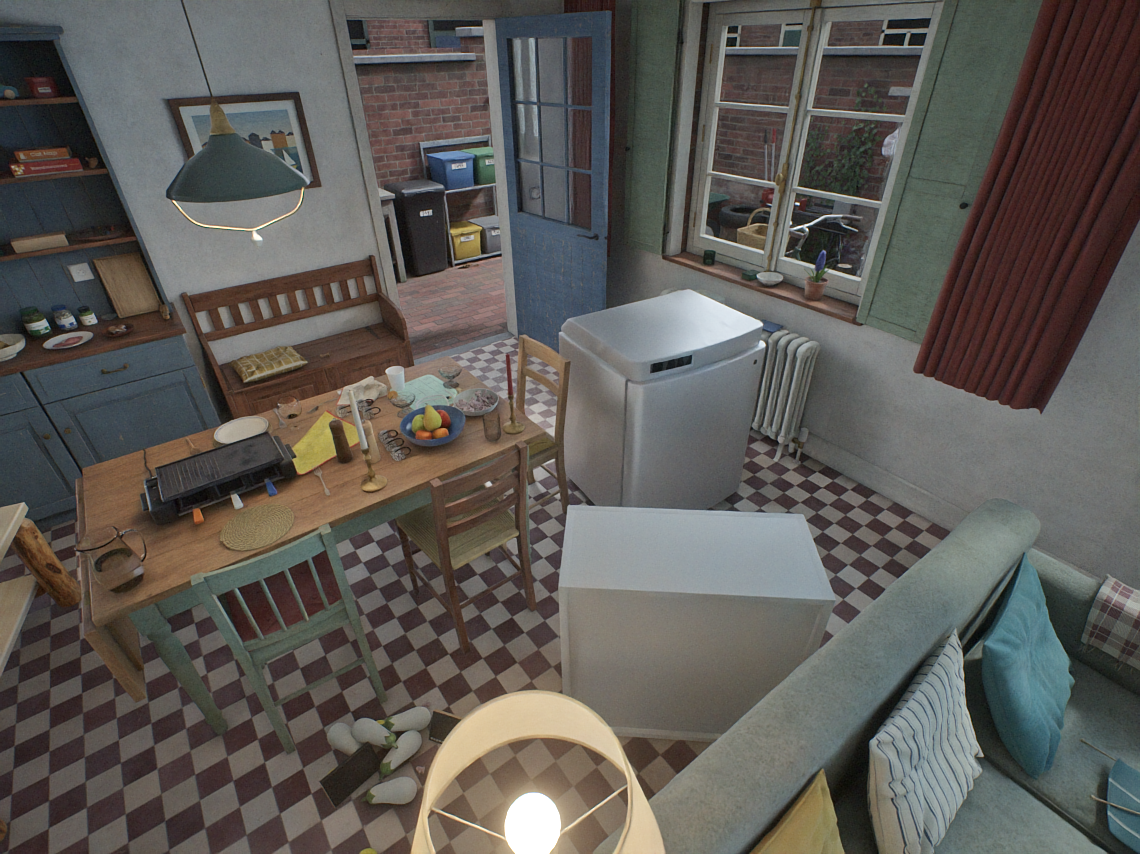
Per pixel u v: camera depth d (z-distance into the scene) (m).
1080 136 1.856
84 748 2.042
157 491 1.900
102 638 1.612
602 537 1.793
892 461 2.998
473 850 1.764
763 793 1.129
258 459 2.008
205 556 1.765
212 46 2.842
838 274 3.042
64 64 2.390
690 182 3.579
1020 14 1.965
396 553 2.800
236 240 3.263
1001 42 2.030
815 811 1.171
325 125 3.276
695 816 1.091
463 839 1.788
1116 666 1.747
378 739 1.950
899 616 1.456
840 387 3.093
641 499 2.689
